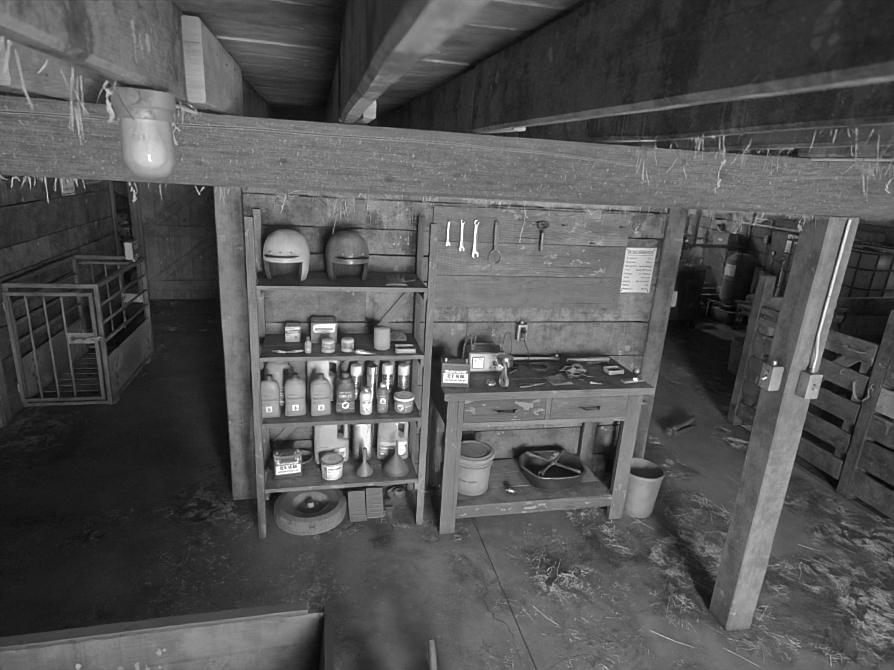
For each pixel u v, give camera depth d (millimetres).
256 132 1594
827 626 2737
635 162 1865
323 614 1589
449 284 3273
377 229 3118
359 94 903
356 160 1673
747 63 633
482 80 1629
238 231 2952
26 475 3529
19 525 3078
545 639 2544
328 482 3101
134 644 1493
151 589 2690
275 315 3131
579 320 3560
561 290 3441
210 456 3865
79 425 4176
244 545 3020
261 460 2943
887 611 2862
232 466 3338
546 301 3441
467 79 1793
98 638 1465
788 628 2706
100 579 2734
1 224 4102
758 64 617
